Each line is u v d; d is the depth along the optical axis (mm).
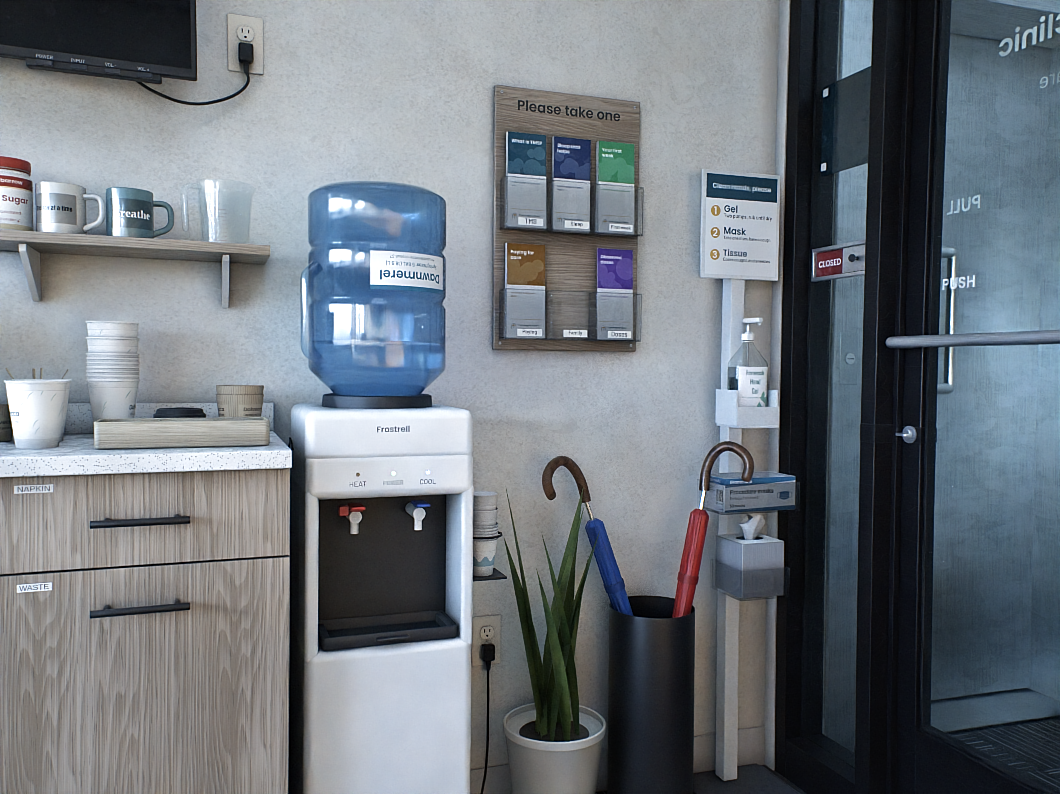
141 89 1772
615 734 2033
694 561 2059
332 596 1688
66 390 1566
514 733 1912
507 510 2067
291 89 1868
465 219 2006
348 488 1568
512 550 2075
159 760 1420
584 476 2131
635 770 1995
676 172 2183
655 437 2192
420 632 1628
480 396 2034
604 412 2142
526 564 2089
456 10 1981
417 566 1742
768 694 2314
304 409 1640
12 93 1699
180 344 1813
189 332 1818
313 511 1553
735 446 2064
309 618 1558
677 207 2187
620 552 2171
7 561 1337
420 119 1962
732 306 2165
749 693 2313
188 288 1814
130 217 1656
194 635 1430
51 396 1440
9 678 1345
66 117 1730
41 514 1350
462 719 1657
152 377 1798
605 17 2103
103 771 1394
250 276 1854
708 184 2120
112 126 1757
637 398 2171
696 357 2222
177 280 1807
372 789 1605
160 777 1422
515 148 1999
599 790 2172
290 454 1445
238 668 1455
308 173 1886
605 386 2140
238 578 1449
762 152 2263
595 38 2096
